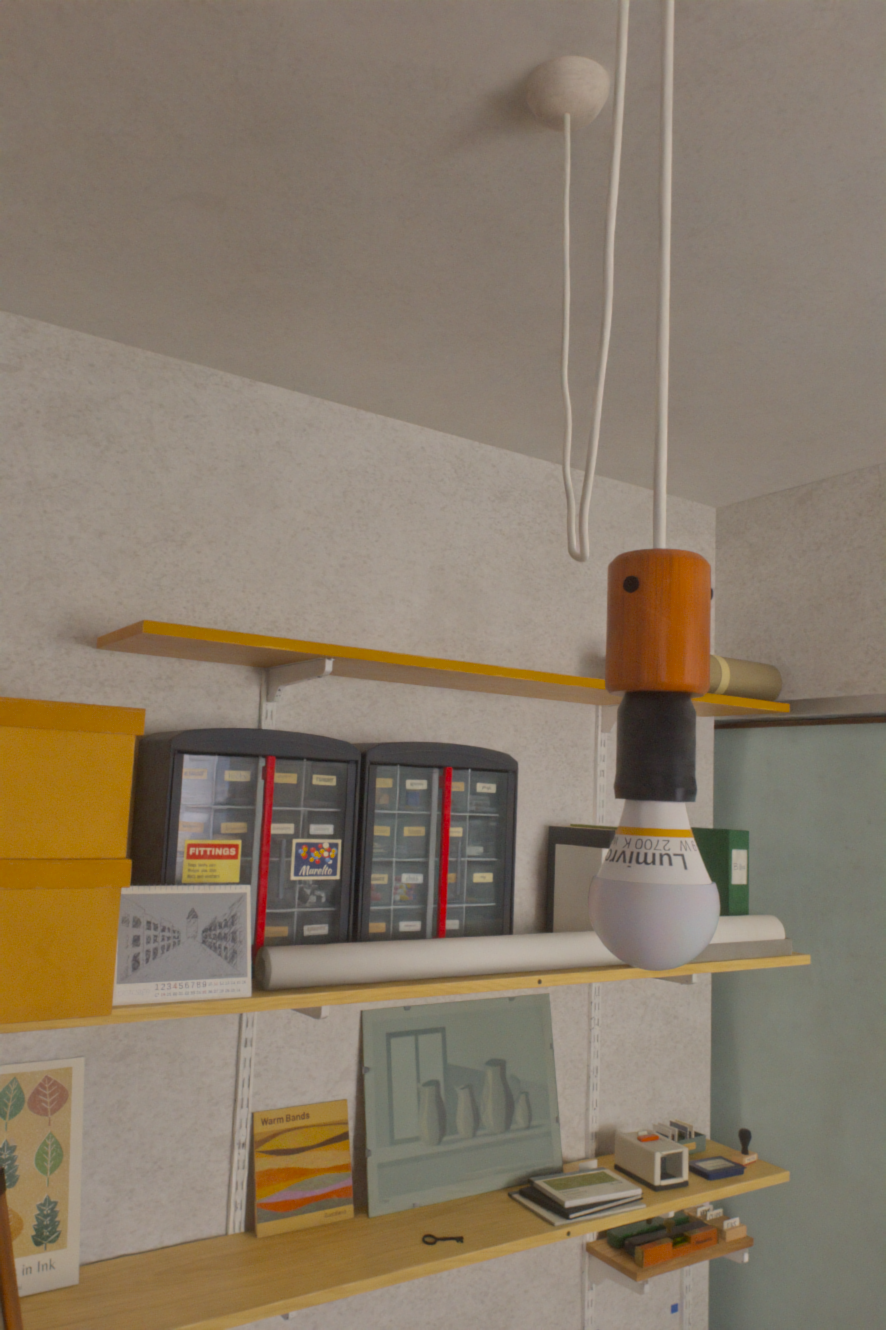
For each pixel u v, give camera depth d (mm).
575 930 1935
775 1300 2163
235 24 958
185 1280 1478
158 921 1365
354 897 1644
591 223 1262
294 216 1275
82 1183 1532
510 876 1809
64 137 1138
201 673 1698
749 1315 2212
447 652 1977
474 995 1949
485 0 916
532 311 1497
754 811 2339
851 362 1621
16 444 1564
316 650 1541
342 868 1626
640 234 1282
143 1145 1586
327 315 1537
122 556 1641
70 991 1226
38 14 956
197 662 1696
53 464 1592
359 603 1877
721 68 988
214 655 1608
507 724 2044
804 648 2190
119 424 1655
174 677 1672
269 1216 1642
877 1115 2014
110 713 1274
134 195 1244
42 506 1578
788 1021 2206
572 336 1572
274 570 1787
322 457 1858
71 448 1609
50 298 1521
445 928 1697
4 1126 1456
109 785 1274
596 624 2198
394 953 1538
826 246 1291
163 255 1383
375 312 1521
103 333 1632
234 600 1741
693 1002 2270
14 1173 1446
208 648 1529
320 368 1732
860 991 2072
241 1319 1397
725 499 2372
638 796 461
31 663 1551
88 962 1241
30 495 1569
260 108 1075
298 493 1825
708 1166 1996
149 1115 1595
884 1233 1978
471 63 996
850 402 1779
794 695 2200
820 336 1537
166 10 944
